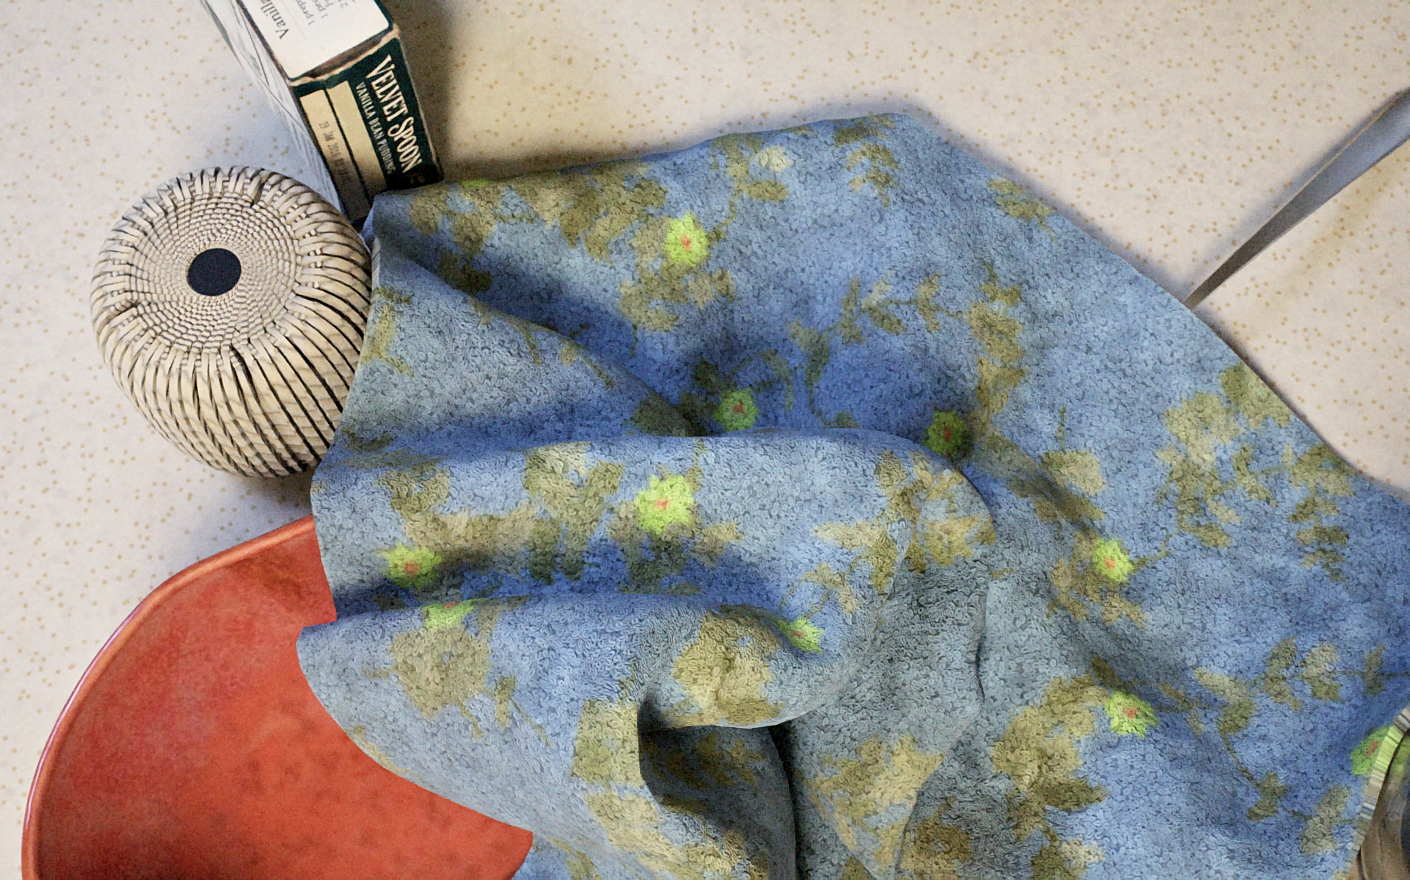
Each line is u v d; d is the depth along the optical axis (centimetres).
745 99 60.5
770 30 61.3
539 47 60.9
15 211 58.9
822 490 48.3
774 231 57.7
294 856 52.0
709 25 61.3
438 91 60.4
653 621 44.4
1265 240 57.6
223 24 56.5
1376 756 48.7
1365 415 57.4
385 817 52.4
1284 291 58.6
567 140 59.9
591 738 43.4
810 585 48.2
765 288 57.6
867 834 50.5
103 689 48.1
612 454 48.6
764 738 48.3
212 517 55.8
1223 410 56.6
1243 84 60.9
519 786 45.7
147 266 50.4
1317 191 58.5
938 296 55.7
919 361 54.9
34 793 46.7
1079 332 57.3
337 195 57.0
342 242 51.0
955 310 55.7
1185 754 51.3
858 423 54.6
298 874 51.9
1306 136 60.3
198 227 50.7
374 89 52.4
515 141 59.9
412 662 46.4
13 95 60.1
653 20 61.3
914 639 49.6
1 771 53.4
